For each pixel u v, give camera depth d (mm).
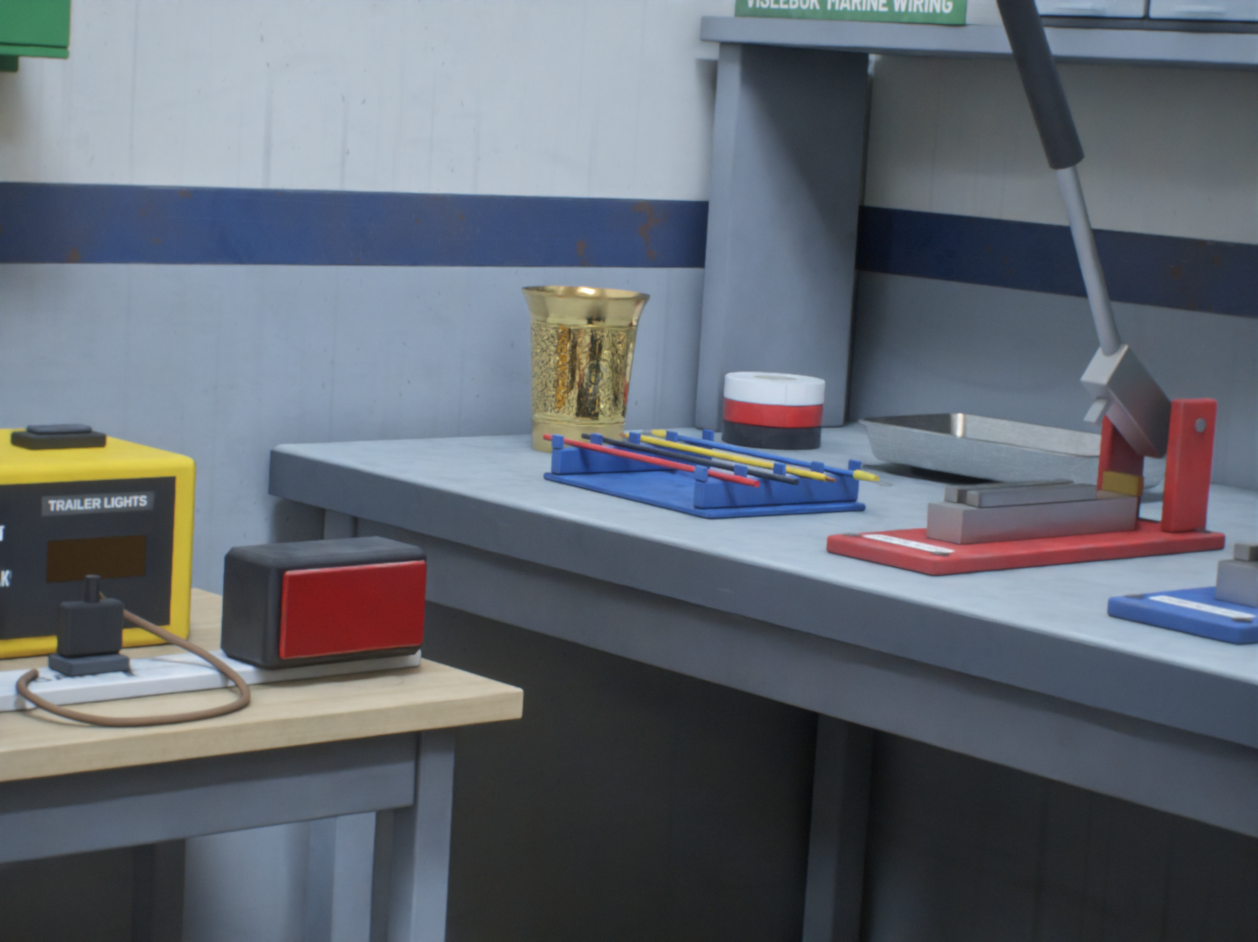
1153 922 2504
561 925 2612
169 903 2187
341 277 2357
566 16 2471
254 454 2325
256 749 1791
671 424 2615
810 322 2627
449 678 1945
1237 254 2409
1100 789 1729
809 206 2606
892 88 2696
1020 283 2588
